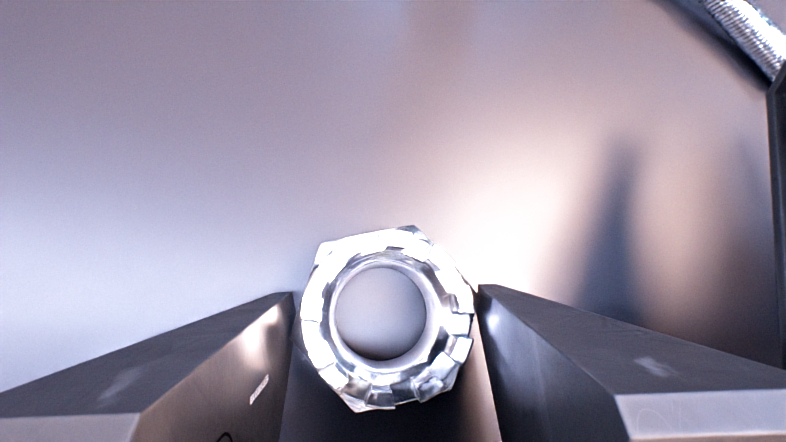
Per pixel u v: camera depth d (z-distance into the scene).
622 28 0.183
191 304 0.160
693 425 0.055
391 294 0.165
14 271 0.157
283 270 0.163
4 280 0.157
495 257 0.169
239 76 0.170
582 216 0.173
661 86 0.181
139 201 0.163
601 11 0.183
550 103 0.177
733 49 0.185
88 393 0.066
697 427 0.055
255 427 0.104
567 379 0.073
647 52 0.183
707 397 0.057
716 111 0.181
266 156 0.168
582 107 0.178
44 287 0.157
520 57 0.179
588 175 0.175
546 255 0.170
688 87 0.182
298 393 0.158
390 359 0.162
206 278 0.161
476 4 0.180
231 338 0.093
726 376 0.062
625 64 0.181
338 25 0.175
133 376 0.072
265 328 0.116
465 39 0.178
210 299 0.160
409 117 0.173
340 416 0.158
